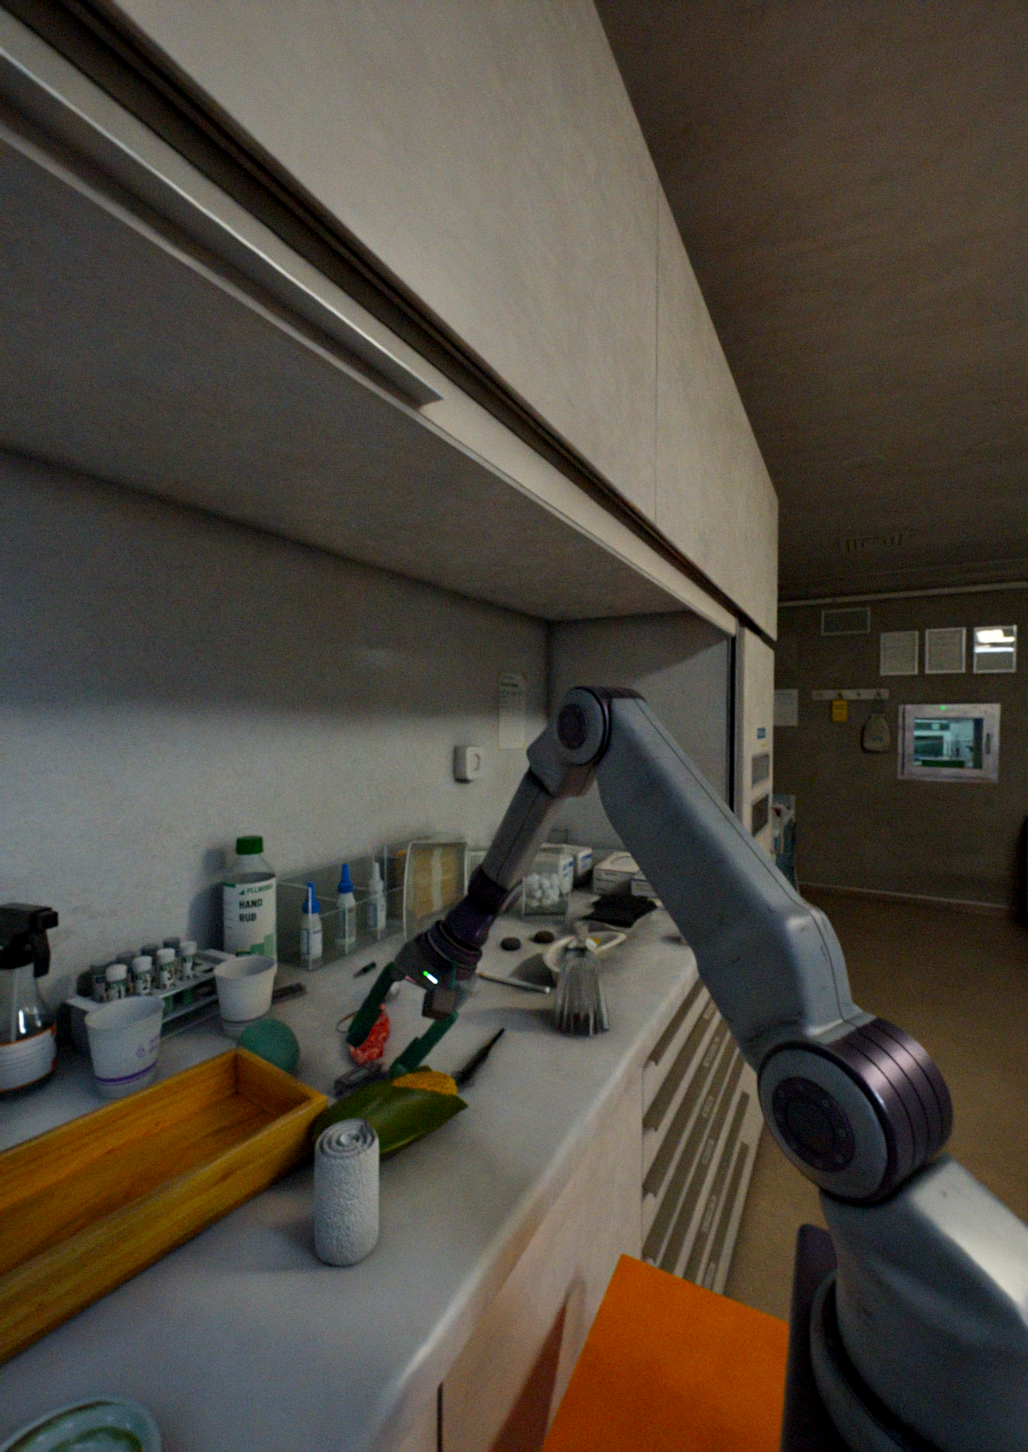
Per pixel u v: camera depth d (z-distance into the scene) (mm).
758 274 1549
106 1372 374
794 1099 332
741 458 1509
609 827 1822
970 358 1904
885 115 1142
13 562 704
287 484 796
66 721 753
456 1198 511
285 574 1036
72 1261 404
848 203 1336
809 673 4970
